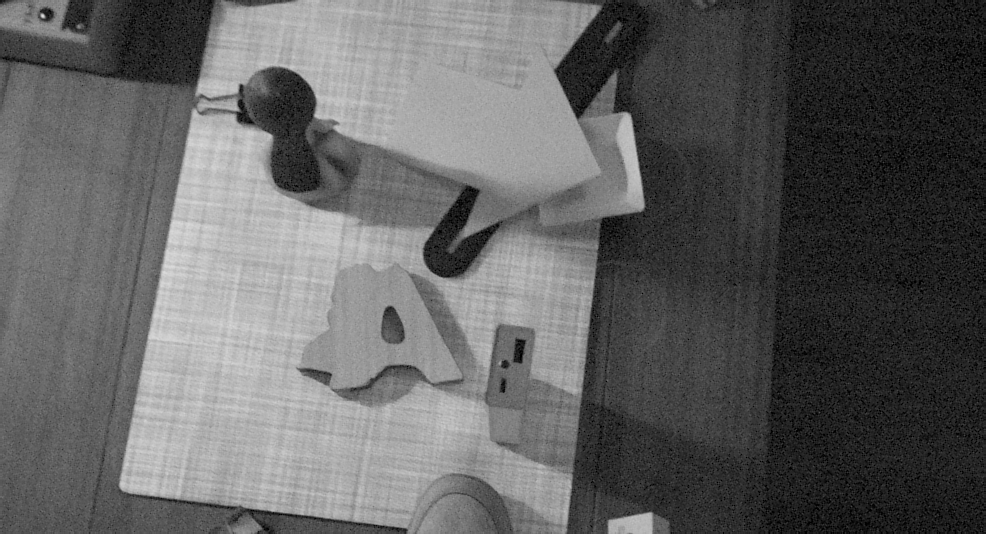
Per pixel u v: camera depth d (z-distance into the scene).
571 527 0.636
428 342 0.646
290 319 0.660
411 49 0.697
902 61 1.524
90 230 0.675
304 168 0.635
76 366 0.657
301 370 0.648
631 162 0.662
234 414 0.648
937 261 1.463
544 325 0.659
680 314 0.662
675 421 0.648
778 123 0.688
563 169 0.661
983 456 1.408
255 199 0.676
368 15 0.702
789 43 0.699
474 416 0.647
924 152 1.496
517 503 0.636
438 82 0.681
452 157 0.673
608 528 0.635
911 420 1.419
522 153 0.666
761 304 0.663
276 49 0.697
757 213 0.675
